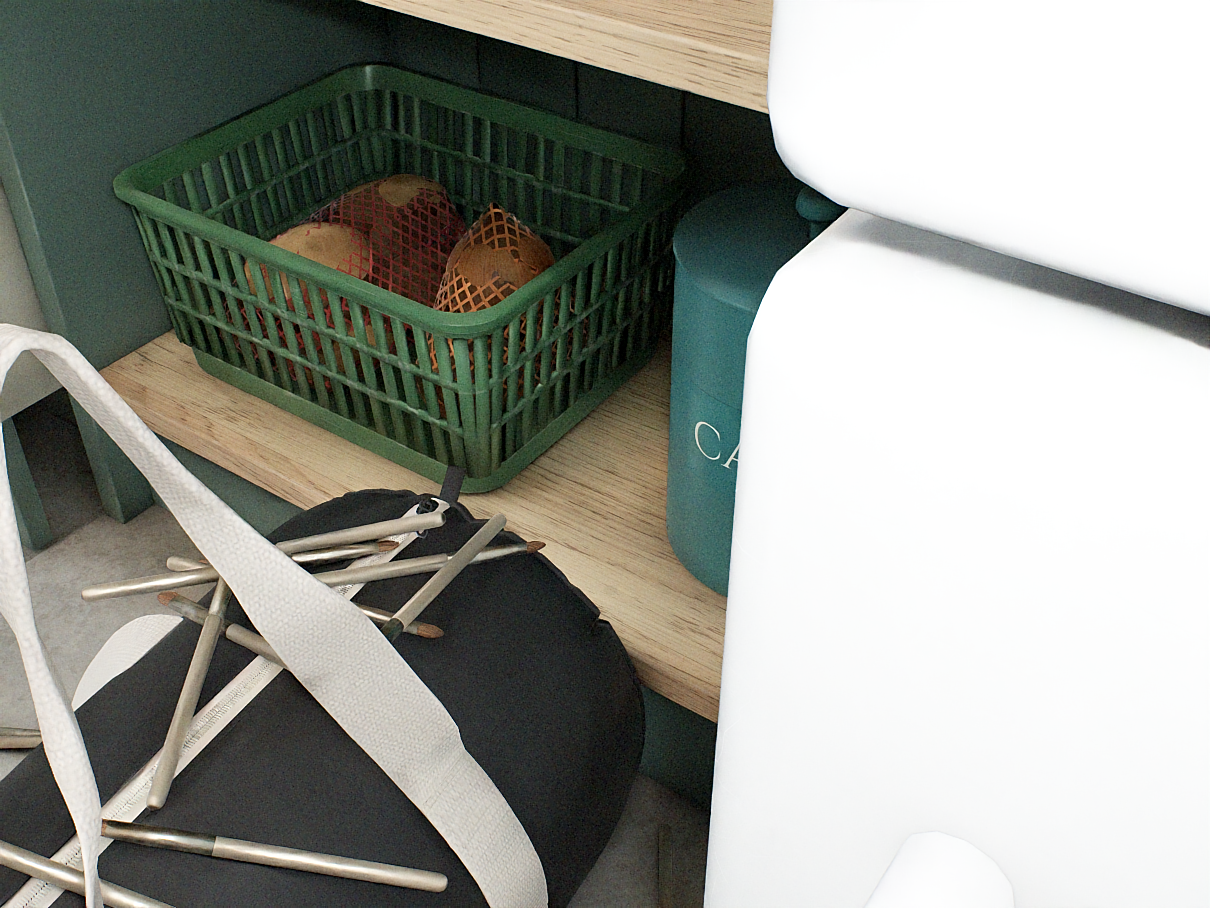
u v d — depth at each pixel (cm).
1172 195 12.2
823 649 18.2
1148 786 16.1
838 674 18.3
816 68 13.8
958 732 17.5
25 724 89.2
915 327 15.3
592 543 82.5
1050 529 15.0
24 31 82.8
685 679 73.8
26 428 114.6
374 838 57.2
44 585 99.5
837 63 13.5
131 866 52.6
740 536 18.4
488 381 78.8
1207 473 13.7
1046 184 12.9
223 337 91.7
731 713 20.5
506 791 62.5
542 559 70.2
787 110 14.3
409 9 59.5
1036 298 15.3
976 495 15.3
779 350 16.2
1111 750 16.2
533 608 67.3
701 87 52.7
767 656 19.0
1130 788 16.3
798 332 15.9
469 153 101.9
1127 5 11.6
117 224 93.9
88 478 109.3
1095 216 12.8
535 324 80.6
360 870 54.7
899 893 18.0
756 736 20.1
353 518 69.4
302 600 50.5
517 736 63.6
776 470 17.1
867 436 15.8
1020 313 15.1
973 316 15.2
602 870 80.4
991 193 13.3
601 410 93.2
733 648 19.7
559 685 66.3
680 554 80.2
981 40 12.5
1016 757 17.2
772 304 16.2
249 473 89.9
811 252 16.5
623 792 72.7
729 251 69.6
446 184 104.7
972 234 13.9
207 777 55.7
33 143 86.1
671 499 79.7
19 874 51.8
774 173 94.6
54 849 52.7
